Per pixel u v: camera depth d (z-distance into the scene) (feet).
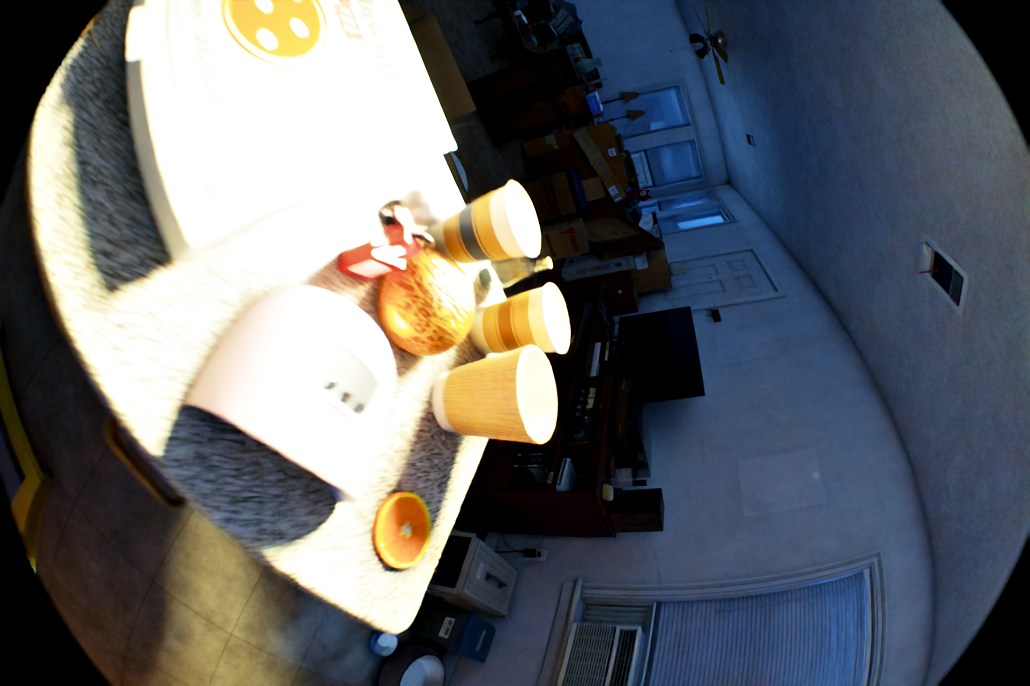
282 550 0.704
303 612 3.059
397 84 1.116
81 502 1.218
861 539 3.740
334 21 0.813
